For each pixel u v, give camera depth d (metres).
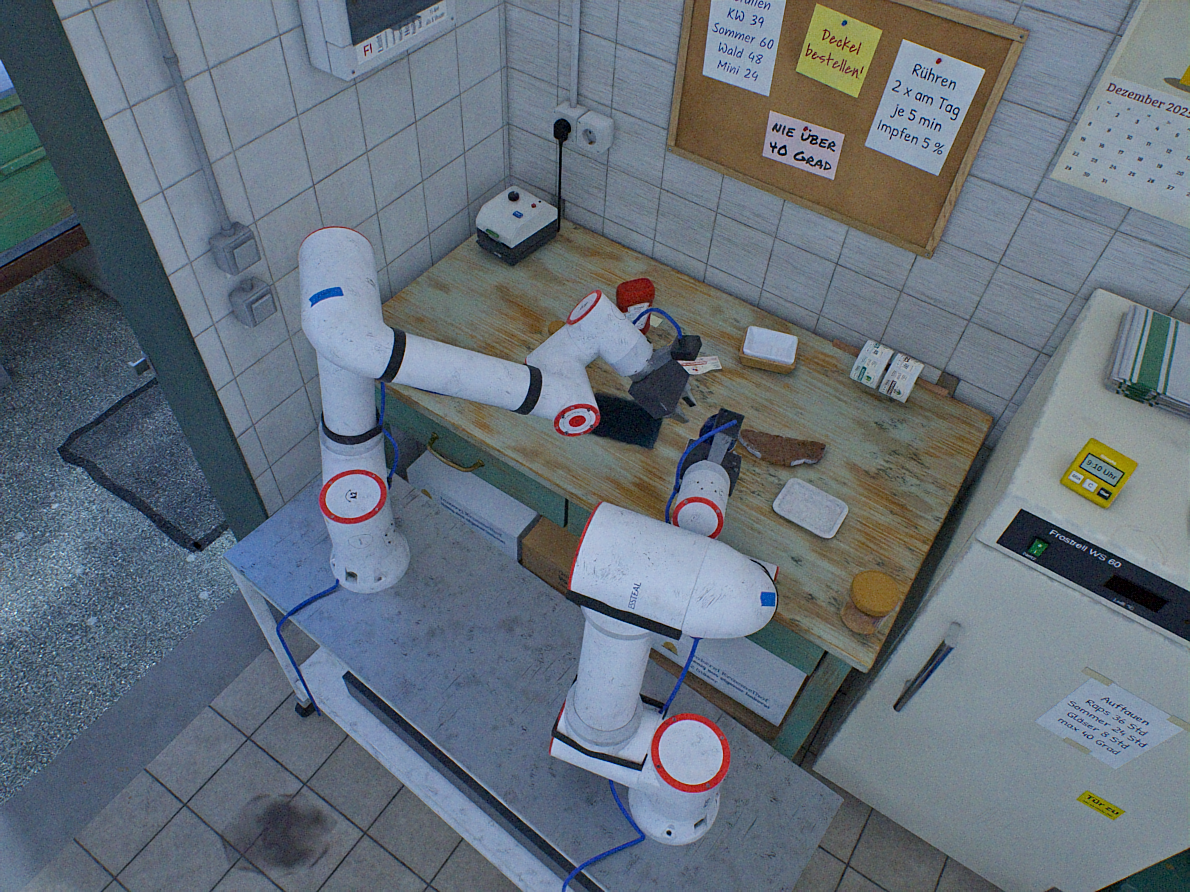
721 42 1.687
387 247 1.989
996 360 1.803
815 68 1.614
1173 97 1.309
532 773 1.432
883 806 2.063
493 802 1.819
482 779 1.421
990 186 1.579
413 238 2.056
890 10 1.474
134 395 2.893
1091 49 1.351
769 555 1.625
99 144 1.306
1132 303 1.533
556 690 1.526
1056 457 1.291
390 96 1.769
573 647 1.580
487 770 1.431
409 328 1.960
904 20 1.471
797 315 2.029
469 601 1.628
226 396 1.772
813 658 1.593
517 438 1.772
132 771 2.122
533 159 2.193
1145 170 1.394
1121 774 1.498
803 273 1.943
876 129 1.622
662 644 2.126
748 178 1.846
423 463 2.346
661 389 1.507
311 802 2.100
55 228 2.814
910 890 2.047
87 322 3.102
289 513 1.731
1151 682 1.321
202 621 2.387
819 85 1.631
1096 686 1.394
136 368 1.802
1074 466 1.247
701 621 0.970
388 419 1.969
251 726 2.210
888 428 1.846
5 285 2.765
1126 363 1.382
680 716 1.290
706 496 1.324
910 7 1.453
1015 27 1.382
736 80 1.721
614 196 2.118
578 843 1.366
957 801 1.860
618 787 1.425
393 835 2.063
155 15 1.249
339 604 1.609
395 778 2.148
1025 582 1.339
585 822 1.387
